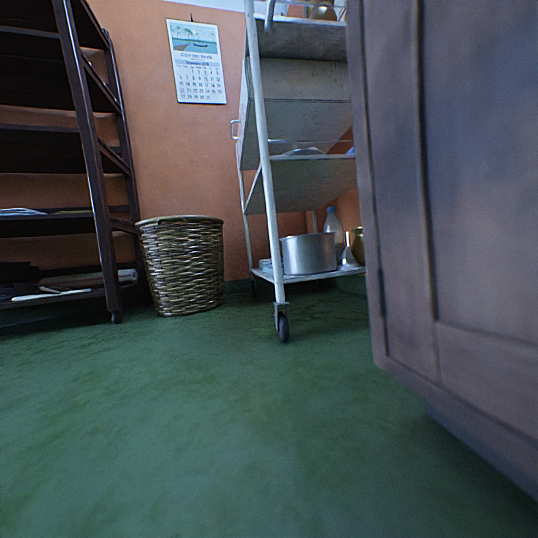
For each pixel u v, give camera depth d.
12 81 1.030
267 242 1.455
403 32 0.174
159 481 0.228
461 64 0.143
